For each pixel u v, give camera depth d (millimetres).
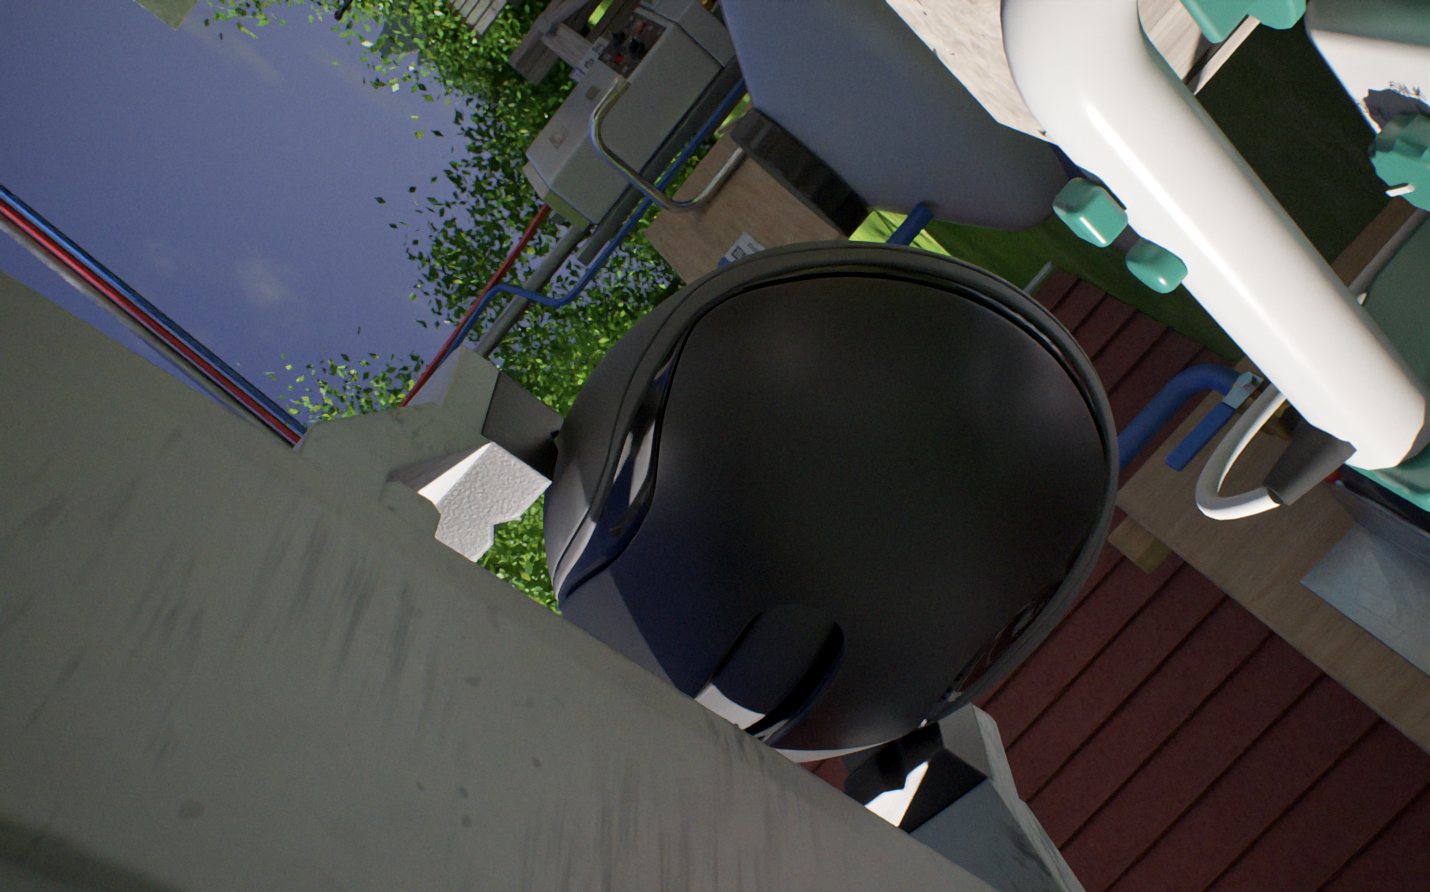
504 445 127
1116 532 1100
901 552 112
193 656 70
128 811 61
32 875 59
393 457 110
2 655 62
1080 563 123
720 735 103
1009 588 118
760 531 114
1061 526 116
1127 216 307
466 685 84
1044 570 119
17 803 58
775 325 109
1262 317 326
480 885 74
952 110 1054
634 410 120
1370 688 838
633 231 25338
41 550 68
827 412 108
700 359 113
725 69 2438
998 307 106
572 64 3369
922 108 1061
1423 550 804
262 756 69
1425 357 381
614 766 90
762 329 110
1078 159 299
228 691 70
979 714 168
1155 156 291
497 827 78
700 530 117
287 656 75
